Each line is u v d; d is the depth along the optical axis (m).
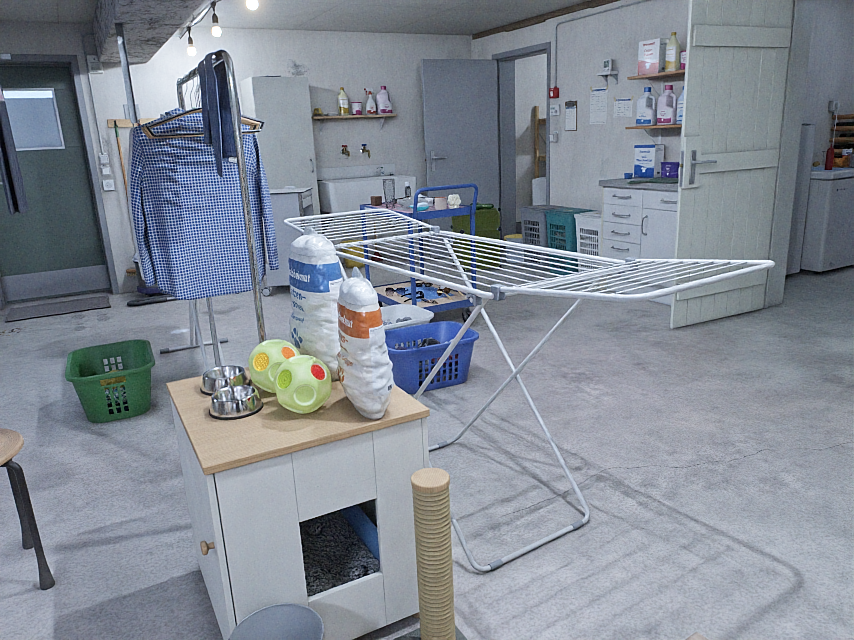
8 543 2.234
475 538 2.140
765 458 2.559
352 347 1.527
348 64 6.560
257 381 1.727
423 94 6.500
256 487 1.457
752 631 1.697
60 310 5.463
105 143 5.705
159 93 5.817
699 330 4.168
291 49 6.268
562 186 6.205
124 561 2.107
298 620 1.513
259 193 2.826
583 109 5.783
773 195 4.325
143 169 2.551
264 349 1.724
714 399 3.124
